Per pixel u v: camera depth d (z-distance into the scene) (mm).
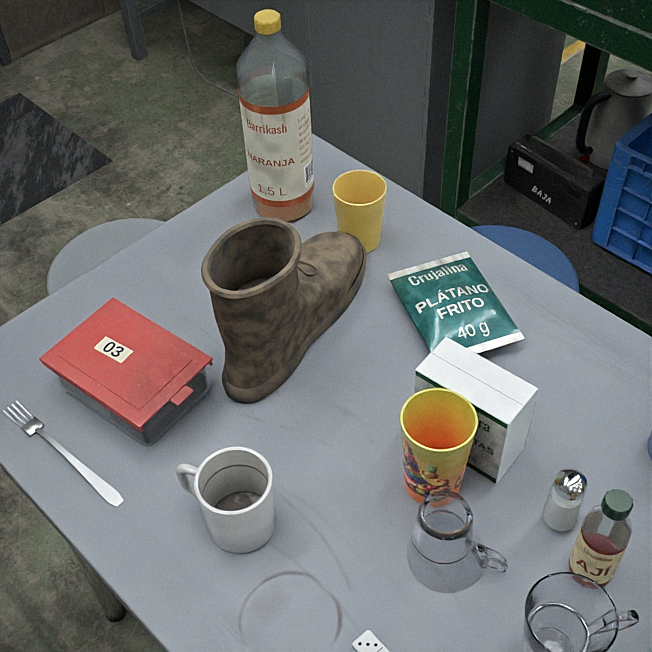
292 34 2320
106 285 1267
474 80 1911
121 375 1080
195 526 1016
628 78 2119
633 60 1577
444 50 1989
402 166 2256
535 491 1030
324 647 921
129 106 2801
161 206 2490
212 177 2563
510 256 1278
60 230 2440
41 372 1169
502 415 955
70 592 1758
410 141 2178
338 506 1026
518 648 913
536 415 1099
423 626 932
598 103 2178
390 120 2188
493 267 1265
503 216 2148
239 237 1061
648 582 954
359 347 1178
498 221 2137
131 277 1276
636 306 1948
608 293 1975
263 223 1057
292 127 1214
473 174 2399
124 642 1689
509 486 1036
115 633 1701
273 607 950
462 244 1297
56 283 1681
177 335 1202
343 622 937
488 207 2171
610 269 2022
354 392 1131
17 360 1184
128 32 2903
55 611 1733
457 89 1933
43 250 2391
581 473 948
